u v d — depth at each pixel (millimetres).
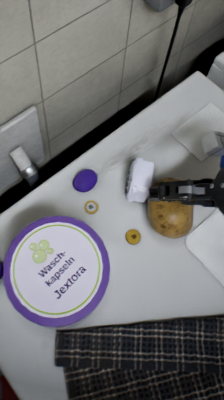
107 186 707
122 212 683
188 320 589
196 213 685
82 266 530
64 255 536
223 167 562
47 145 873
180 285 624
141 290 620
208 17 980
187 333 584
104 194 699
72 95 796
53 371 563
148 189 650
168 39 914
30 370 563
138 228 670
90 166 726
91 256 536
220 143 550
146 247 654
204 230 667
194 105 800
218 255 646
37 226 556
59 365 562
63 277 522
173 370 562
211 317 594
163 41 904
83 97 832
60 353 569
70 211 682
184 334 583
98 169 724
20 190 938
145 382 556
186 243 655
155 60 945
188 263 642
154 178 717
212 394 550
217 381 558
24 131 743
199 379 559
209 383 556
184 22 909
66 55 688
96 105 899
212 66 889
